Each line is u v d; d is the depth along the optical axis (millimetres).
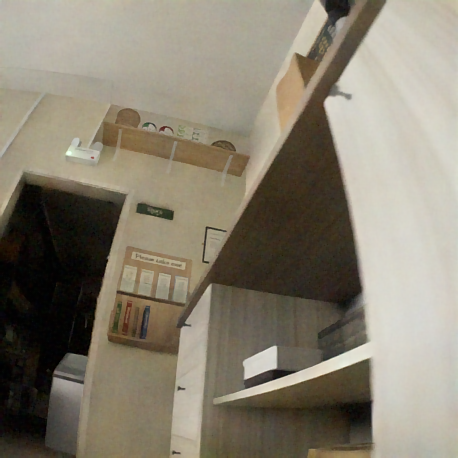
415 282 248
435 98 251
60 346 5530
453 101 227
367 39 386
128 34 2499
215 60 2750
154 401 1864
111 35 2492
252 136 3273
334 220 768
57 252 5853
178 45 2619
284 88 801
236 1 2251
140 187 2710
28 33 2329
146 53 2678
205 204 2828
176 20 2406
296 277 1013
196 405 889
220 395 872
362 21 377
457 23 212
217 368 915
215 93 3057
